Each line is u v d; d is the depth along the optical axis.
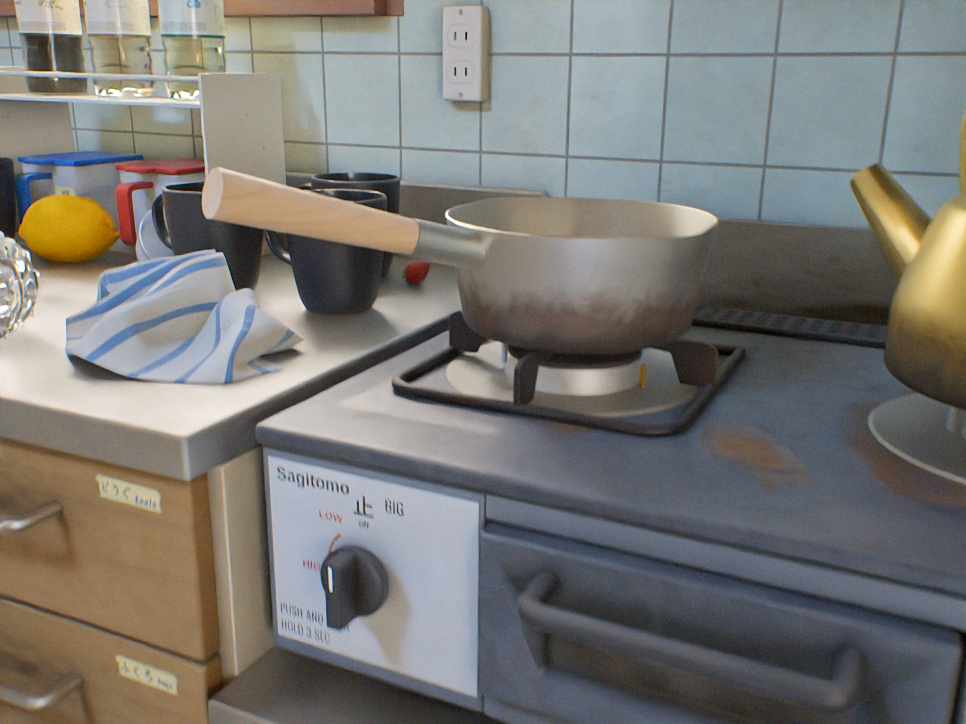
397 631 0.587
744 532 0.467
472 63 1.000
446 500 0.544
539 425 0.592
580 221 0.749
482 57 0.999
